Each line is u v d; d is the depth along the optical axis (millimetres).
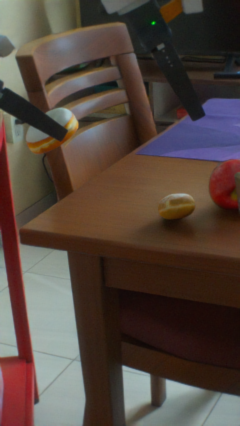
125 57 1613
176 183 1284
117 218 1153
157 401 1920
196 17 2793
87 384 1269
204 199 1205
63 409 1943
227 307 1403
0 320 2408
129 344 1417
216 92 3097
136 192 1255
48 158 1342
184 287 1118
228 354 1299
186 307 1417
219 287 1092
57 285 2618
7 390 1777
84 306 1206
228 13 2733
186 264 1032
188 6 1017
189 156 1415
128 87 1621
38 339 2284
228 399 1937
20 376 1831
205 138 1520
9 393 1765
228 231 1081
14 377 1828
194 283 1108
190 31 2824
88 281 1183
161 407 1926
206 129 1582
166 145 1491
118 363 1269
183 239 1065
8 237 1783
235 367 1303
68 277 2671
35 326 2360
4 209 1757
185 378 1365
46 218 1172
